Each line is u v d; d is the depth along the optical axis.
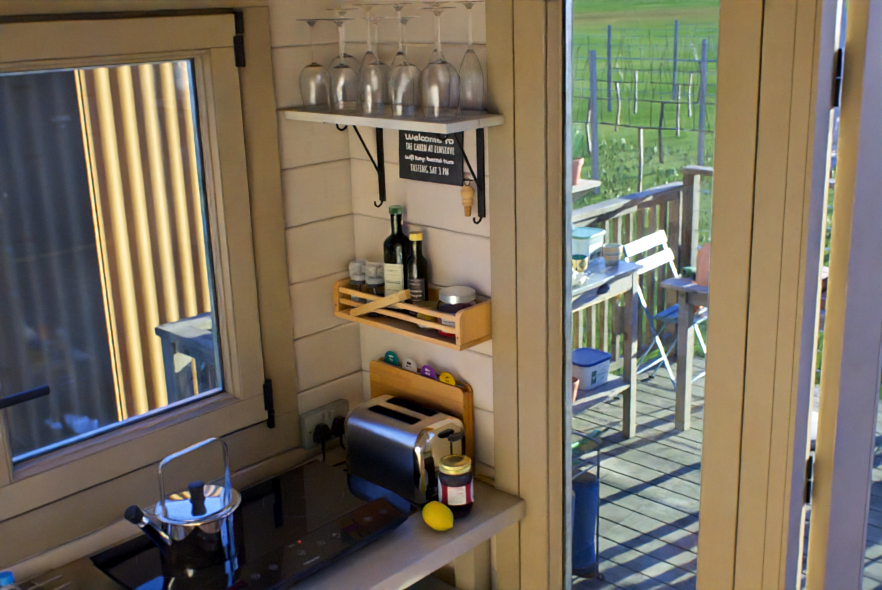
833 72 1.786
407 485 2.384
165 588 1.976
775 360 1.889
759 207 1.843
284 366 2.538
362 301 2.556
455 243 2.414
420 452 2.338
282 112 2.428
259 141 2.371
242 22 2.259
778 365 1.886
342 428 2.667
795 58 1.737
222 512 2.050
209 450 2.413
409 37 2.370
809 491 2.016
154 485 2.316
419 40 2.350
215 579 2.003
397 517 2.242
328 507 2.272
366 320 2.504
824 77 1.735
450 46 2.290
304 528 2.185
